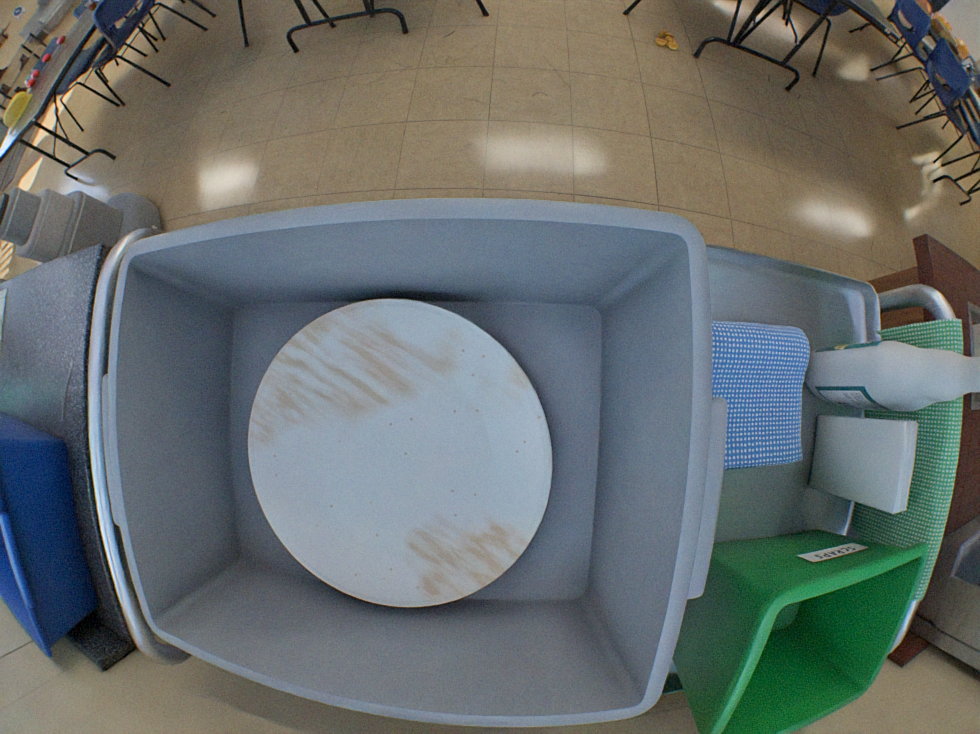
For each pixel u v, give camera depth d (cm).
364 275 26.5
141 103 122.1
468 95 120.0
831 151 120.0
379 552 29.4
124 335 19.2
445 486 29.8
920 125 122.3
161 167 120.1
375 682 19.9
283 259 22.9
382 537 29.7
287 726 26.3
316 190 119.0
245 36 114.3
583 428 31.8
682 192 118.8
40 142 124.2
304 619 25.2
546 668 22.5
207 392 28.7
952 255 29.4
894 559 16.9
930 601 25.1
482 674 21.8
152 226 112.7
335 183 119.0
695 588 18.1
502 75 120.4
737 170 119.2
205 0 125.3
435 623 27.4
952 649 15.6
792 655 25.9
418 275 26.7
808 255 118.2
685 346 19.3
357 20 122.0
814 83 121.5
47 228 63.0
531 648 24.8
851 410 32.3
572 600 31.1
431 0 122.2
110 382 18.4
